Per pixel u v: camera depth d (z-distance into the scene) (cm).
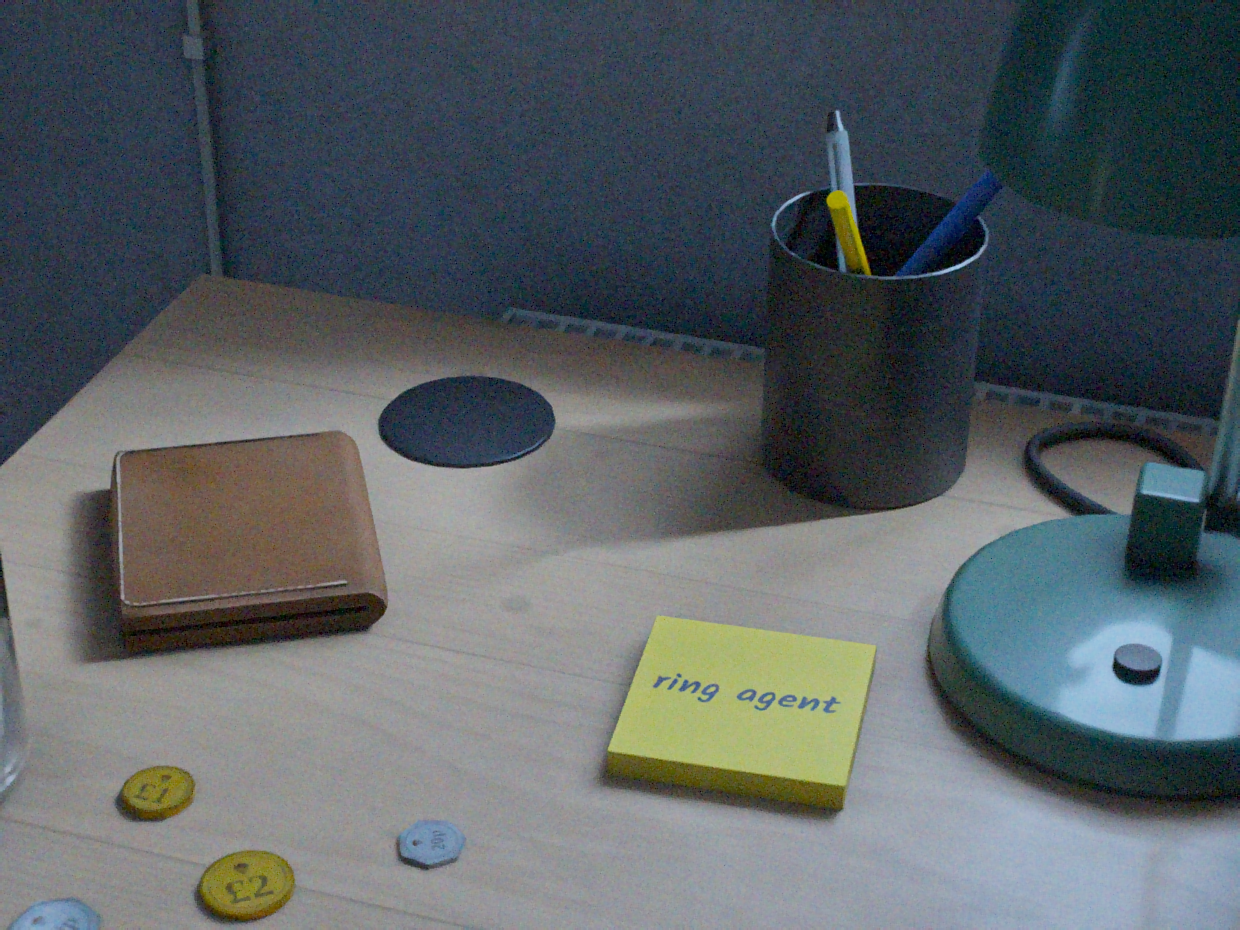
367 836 71.5
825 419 85.8
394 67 108.5
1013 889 69.7
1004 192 102.1
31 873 70.0
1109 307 103.3
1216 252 100.5
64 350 123.3
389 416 92.6
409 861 70.5
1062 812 72.7
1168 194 59.0
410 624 81.0
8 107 116.5
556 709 77.0
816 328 84.2
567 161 108.1
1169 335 103.1
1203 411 104.5
